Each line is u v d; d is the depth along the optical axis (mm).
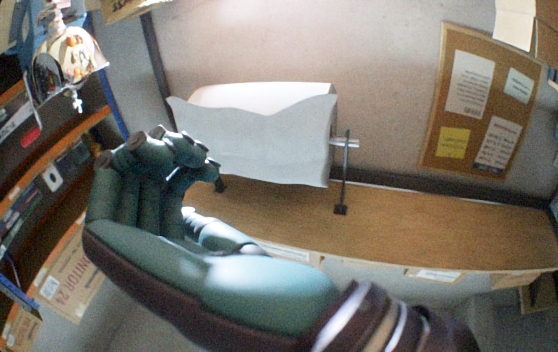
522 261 391
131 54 752
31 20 113
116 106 1010
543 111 344
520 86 354
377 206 688
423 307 59
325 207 713
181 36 649
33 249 690
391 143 680
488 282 953
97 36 719
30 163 709
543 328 626
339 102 656
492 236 502
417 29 429
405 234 590
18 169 652
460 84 461
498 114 448
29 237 723
